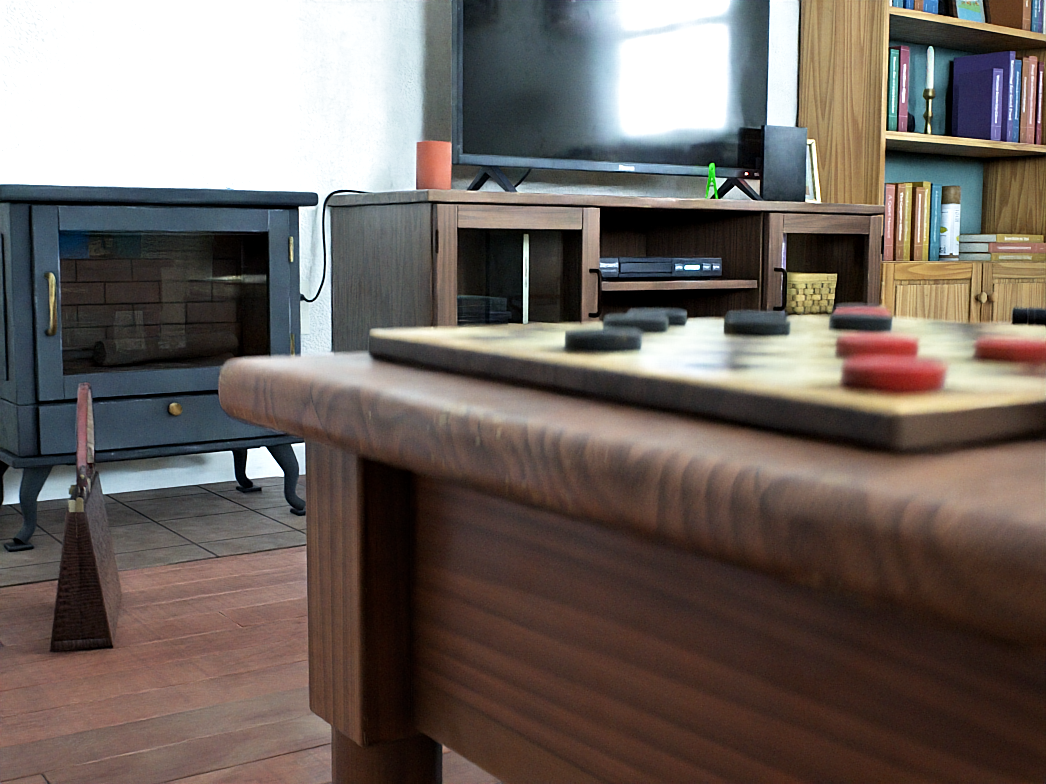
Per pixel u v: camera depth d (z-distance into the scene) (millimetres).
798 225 2936
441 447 395
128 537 2143
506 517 461
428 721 518
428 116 2865
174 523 2253
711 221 3032
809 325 606
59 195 2003
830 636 337
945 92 3854
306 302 2733
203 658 1533
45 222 2006
